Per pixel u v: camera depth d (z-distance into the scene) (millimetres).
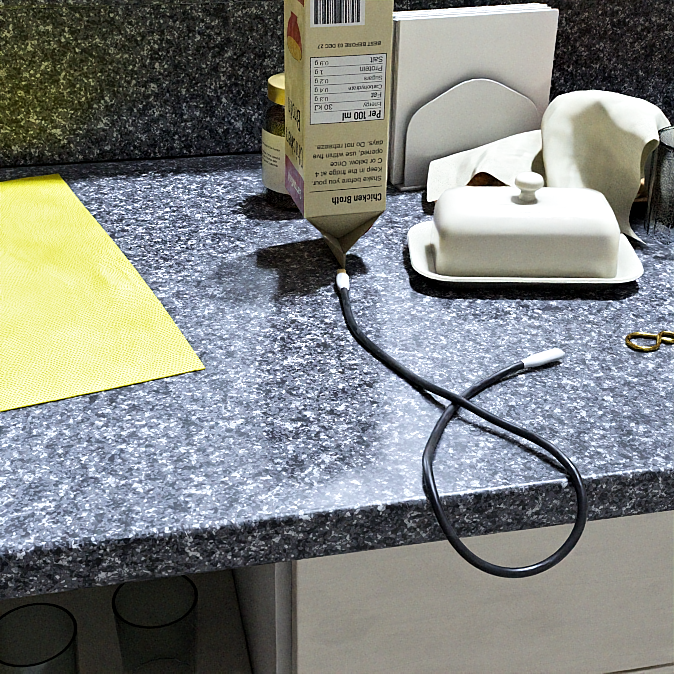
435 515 647
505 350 809
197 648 940
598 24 1188
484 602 737
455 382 768
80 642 944
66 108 1107
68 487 657
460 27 1029
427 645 745
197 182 1092
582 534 727
